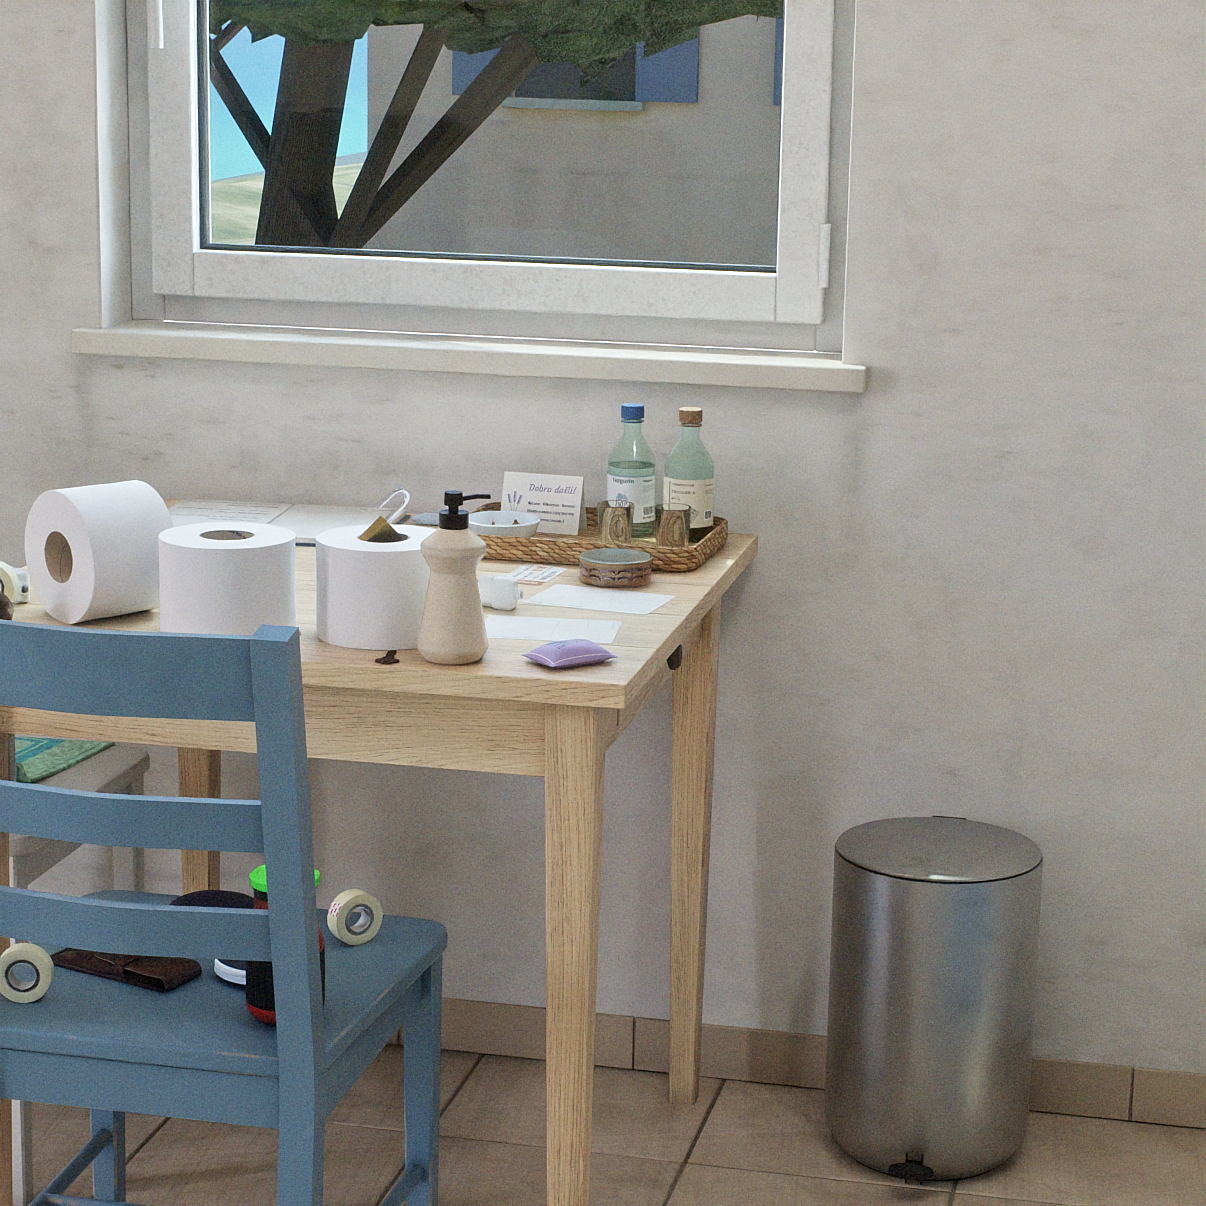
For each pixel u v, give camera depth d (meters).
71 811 2.530
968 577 3.525
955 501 3.508
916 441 3.503
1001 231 3.423
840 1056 3.447
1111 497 3.463
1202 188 3.359
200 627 2.908
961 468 3.497
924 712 3.575
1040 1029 3.631
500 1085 3.706
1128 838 3.551
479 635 2.861
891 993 3.368
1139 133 3.362
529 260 3.672
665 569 3.316
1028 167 3.400
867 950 3.379
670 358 3.525
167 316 3.797
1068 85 3.368
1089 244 3.403
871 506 3.533
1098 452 3.455
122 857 3.589
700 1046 3.665
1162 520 3.455
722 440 3.558
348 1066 2.692
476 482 3.644
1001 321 3.447
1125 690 3.511
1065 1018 3.621
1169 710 3.504
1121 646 3.500
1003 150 3.402
